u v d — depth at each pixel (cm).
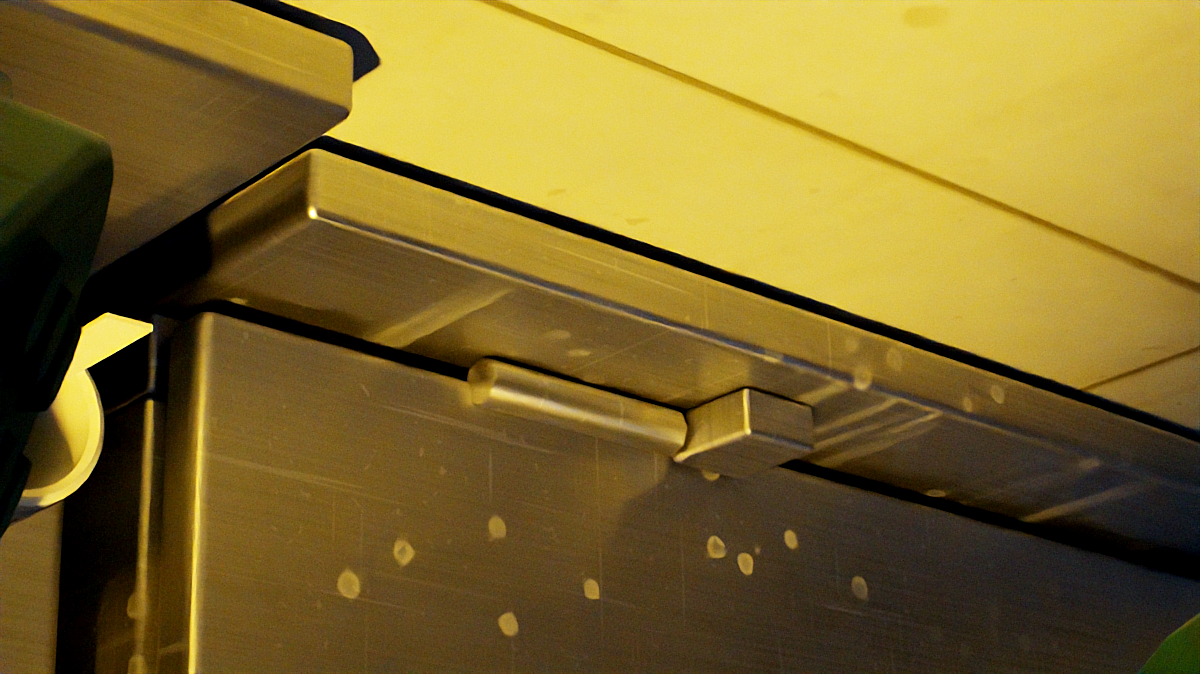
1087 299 58.8
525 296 51.9
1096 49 46.9
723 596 58.4
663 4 44.7
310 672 49.4
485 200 52.4
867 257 56.0
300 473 50.9
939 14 45.4
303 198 48.1
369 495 52.0
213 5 42.4
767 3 44.8
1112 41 46.6
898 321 59.8
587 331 53.9
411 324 53.1
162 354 51.5
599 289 52.7
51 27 40.3
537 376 55.5
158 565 49.7
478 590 53.2
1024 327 60.4
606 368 56.0
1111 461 64.1
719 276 56.8
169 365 51.0
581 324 53.5
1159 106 49.3
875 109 49.0
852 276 57.0
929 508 65.1
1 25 40.2
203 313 50.7
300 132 44.3
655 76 47.4
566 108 48.5
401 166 50.7
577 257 52.5
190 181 46.0
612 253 53.3
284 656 49.1
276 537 49.9
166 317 51.9
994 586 65.8
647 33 45.8
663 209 53.2
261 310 52.1
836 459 62.7
